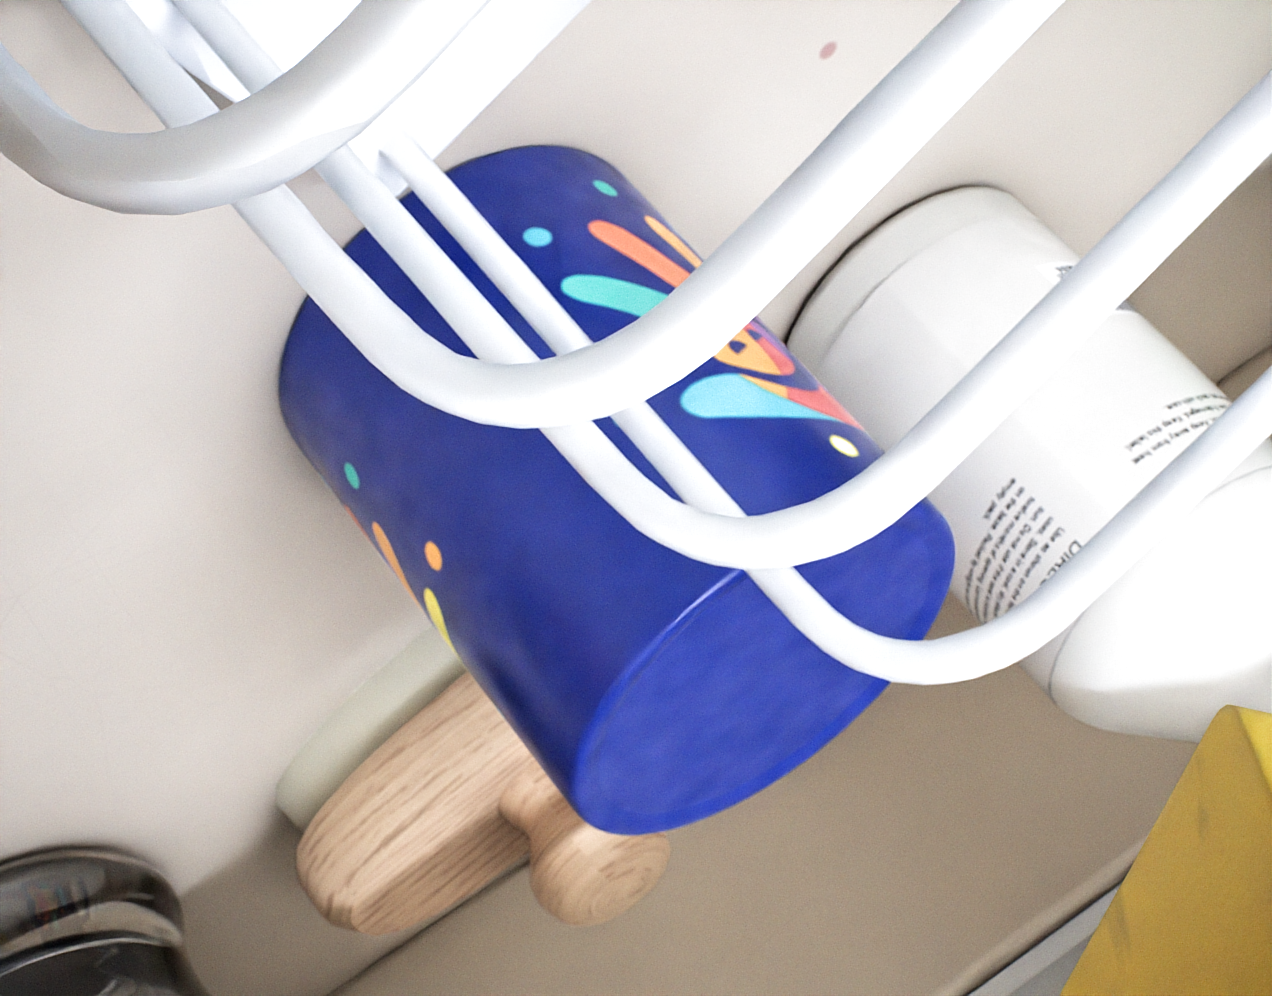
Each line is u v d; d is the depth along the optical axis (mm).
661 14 432
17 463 415
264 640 500
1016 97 521
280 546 480
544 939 635
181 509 452
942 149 519
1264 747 91
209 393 433
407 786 519
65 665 465
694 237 488
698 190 477
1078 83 532
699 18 439
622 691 382
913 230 519
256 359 434
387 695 532
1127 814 629
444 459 406
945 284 511
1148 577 474
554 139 439
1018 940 617
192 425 437
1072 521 483
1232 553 474
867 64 480
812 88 475
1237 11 550
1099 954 101
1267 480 482
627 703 389
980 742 646
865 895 629
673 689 395
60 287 391
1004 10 213
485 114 423
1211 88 569
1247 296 664
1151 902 97
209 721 509
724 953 626
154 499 445
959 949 617
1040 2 214
